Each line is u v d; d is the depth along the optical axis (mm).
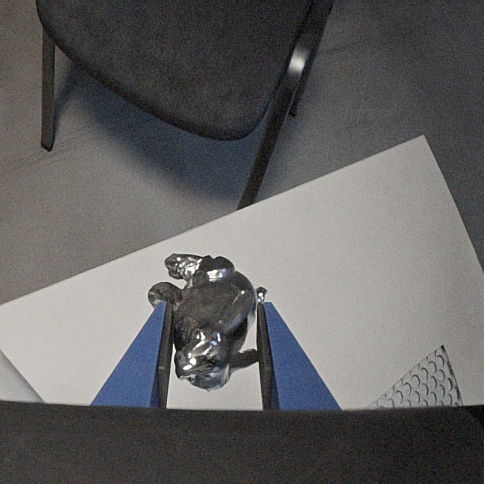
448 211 506
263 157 1066
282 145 1424
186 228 1378
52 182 1454
